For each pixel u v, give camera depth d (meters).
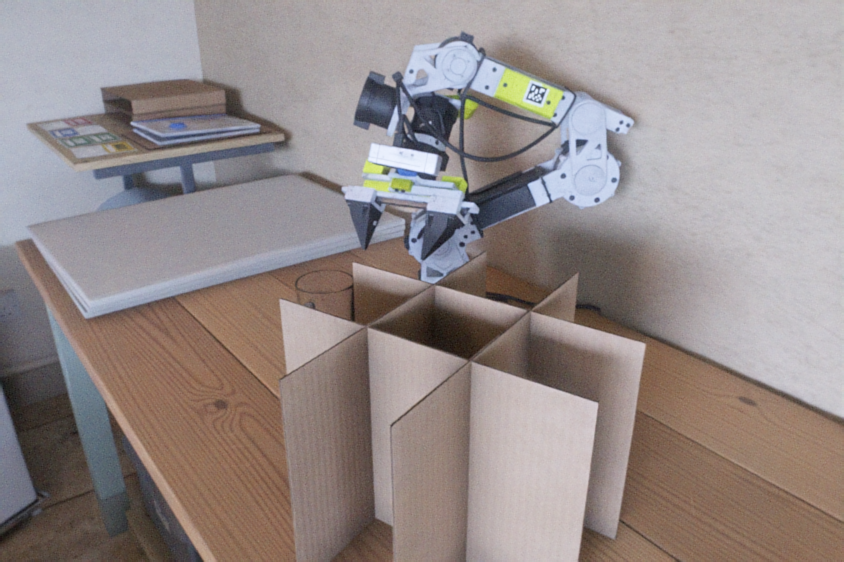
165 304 1.139
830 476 0.744
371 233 0.948
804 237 0.834
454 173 1.336
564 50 1.051
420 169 0.860
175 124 1.702
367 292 0.741
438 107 0.915
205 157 1.681
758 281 0.897
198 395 0.894
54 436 2.070
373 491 0.678
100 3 1.981
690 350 1.009
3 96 1.908
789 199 0.837
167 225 1.395
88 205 2.152
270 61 1.829
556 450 0.531
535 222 1.194
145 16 2.069
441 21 1.255
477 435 0.572
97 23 1.994
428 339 0.698
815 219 0.818
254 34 1.863
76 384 1.514
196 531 0.677
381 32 1.407
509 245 1.262
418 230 0.986
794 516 0.690
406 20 1.333
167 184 2.283
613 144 1.024
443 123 0.930
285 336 0.671
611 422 0.622
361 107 0.916
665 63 0.923
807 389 0.880
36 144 2.003
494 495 0.585
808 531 0.670
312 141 1.759
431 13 1.271
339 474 0.620
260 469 0.761
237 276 1.232
